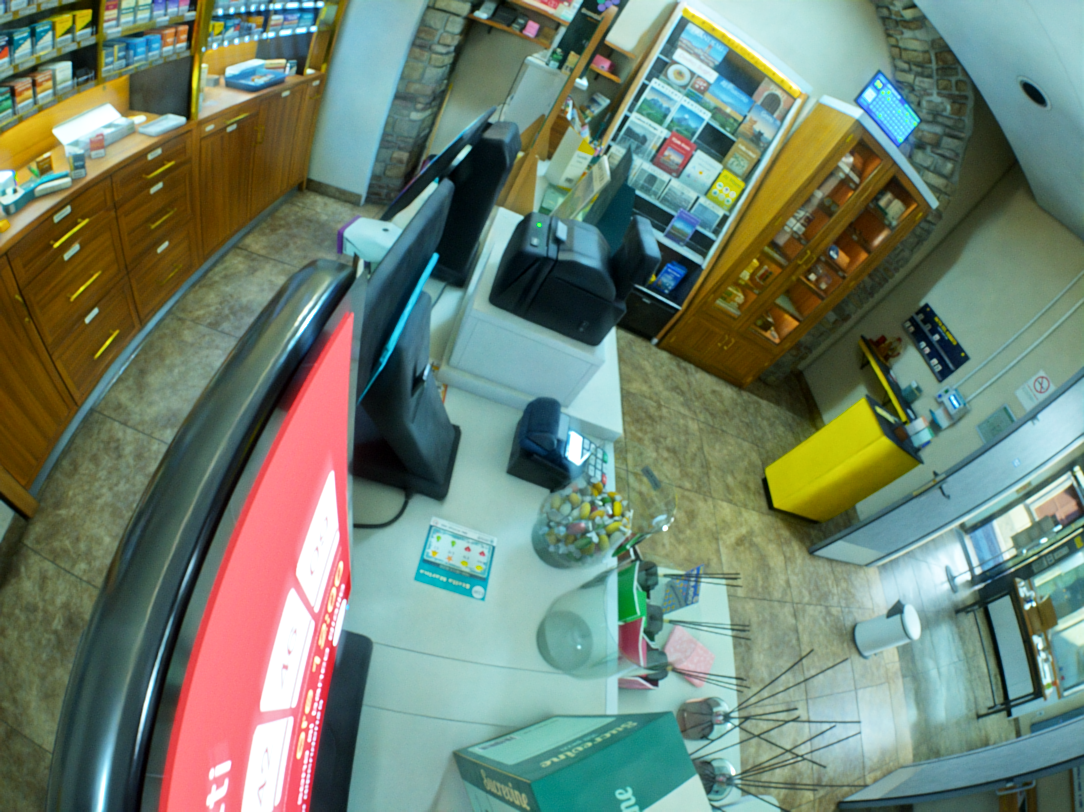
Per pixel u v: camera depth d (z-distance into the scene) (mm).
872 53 1796
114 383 1223
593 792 256
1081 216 1280
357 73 1884
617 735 309
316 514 95
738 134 2316
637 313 2966
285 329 57
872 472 2282
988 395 2225
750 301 2884
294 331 58
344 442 110
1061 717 2236
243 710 53
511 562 602
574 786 255
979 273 2401
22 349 661
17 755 362
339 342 75
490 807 322
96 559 898
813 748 1690
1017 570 3710
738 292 2939
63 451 977
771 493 2692
